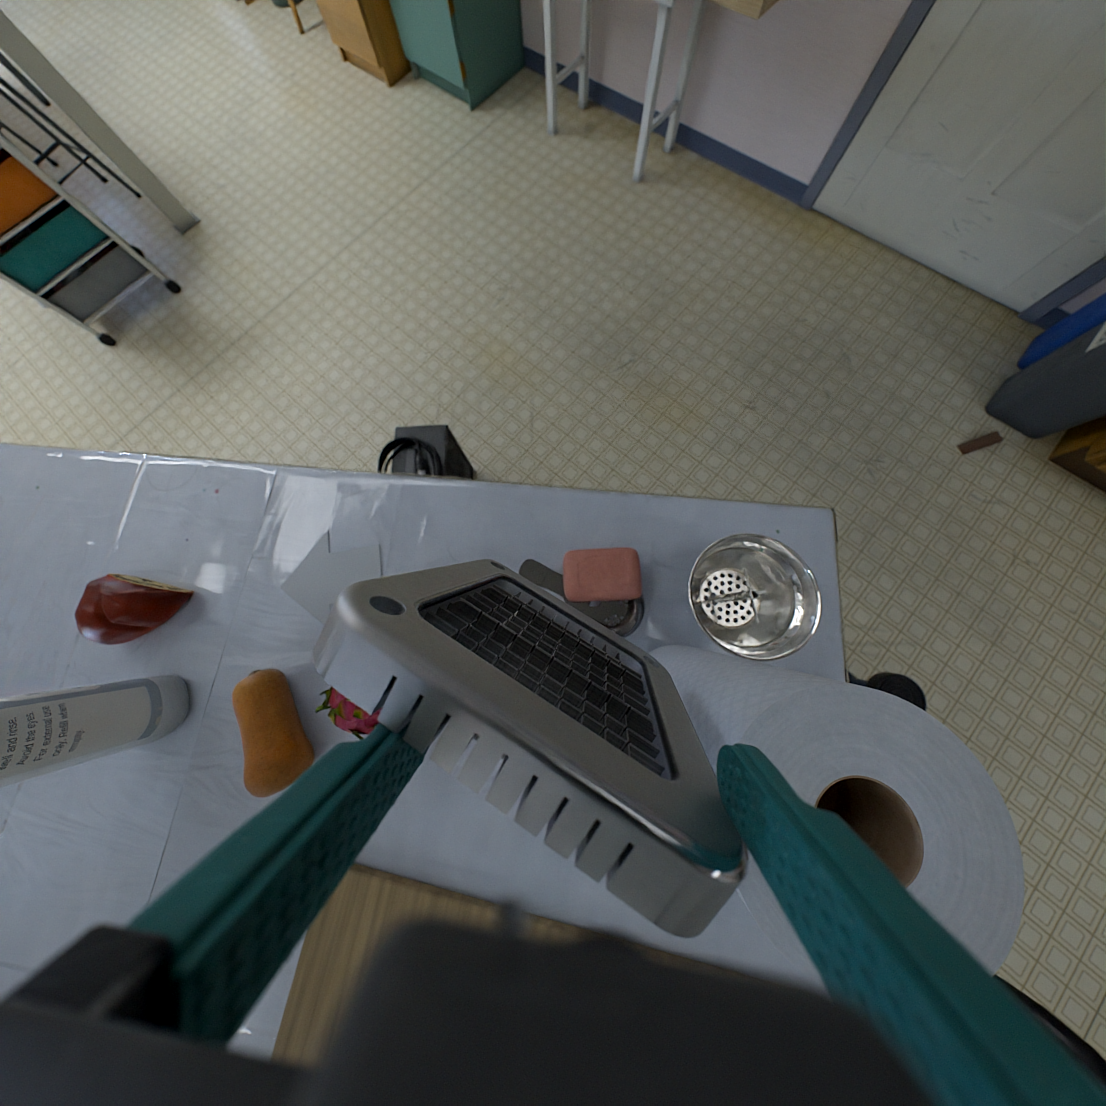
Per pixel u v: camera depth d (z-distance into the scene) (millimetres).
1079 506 1099
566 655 167
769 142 1356
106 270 1351
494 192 1550
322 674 96
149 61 1924
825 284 1339
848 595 1080
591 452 1240
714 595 388
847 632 1056
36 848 371
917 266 1333
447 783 361
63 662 415
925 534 1107
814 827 71
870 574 1090
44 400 1437
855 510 1138
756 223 1425
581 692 138
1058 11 850
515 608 181
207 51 1913
